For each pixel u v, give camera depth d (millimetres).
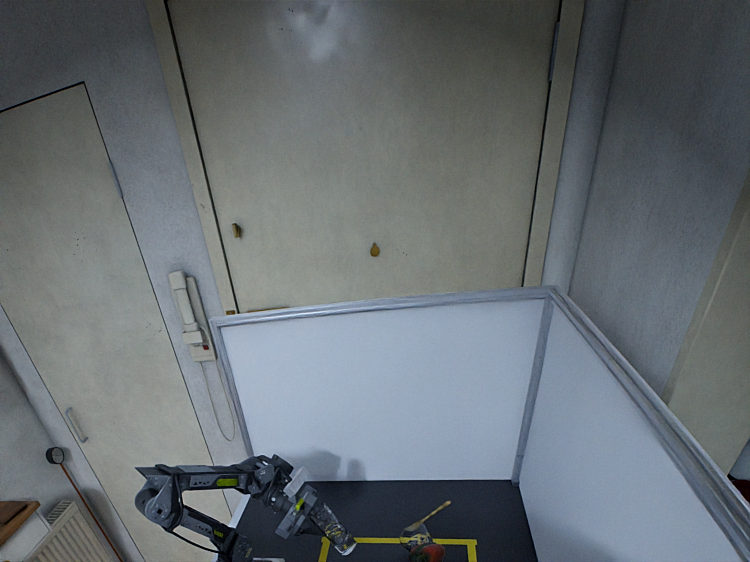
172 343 1456
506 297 988
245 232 1175
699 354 563
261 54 903
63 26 916
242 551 1082
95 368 1581
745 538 367
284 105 962
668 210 628
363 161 1013
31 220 1244
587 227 975
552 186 965
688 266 580
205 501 1969
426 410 1249
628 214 764
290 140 1009
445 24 818
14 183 1177
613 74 809
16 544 1484
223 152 1050
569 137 904
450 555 1164
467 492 1344
